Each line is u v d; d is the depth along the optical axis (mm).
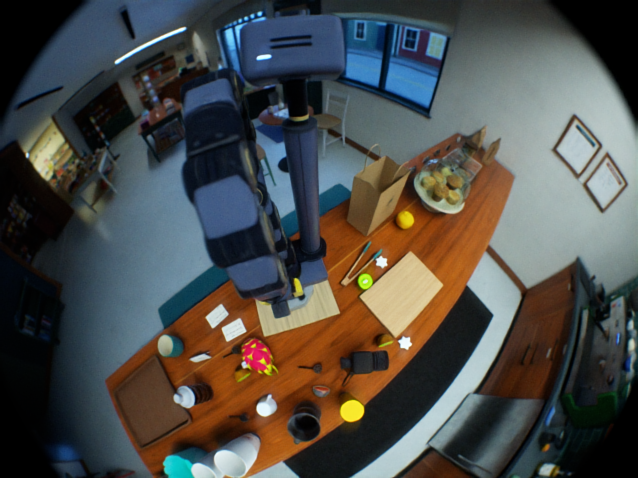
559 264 981
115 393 450
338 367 591
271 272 178
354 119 2262
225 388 550
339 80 1952
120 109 4155
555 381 432
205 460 296
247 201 138
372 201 652
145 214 2182
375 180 786
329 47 118
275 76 137
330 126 2125
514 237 1392
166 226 2050
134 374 511
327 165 2424
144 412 449
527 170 972
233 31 2485
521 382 718
